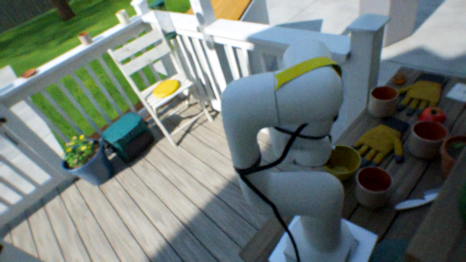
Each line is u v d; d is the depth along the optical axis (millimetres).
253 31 1458
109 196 2145
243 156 412
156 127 2649
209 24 1703
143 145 2391
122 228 1886
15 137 1986
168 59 2599
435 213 270
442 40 2421
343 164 790
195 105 2741
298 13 3671
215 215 1761
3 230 2192
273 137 545
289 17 3654
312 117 355
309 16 3509
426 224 265
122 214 1977
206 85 2317
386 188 696
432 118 767
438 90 888
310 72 346
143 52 2435
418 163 740
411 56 2378
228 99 374
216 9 2302
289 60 398
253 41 1423
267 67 1587
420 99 883
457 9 2709
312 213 458
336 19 3250
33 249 1966
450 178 291
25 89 1941
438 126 727
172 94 2154
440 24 2604
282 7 3971
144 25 2350
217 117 2501
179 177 2089
